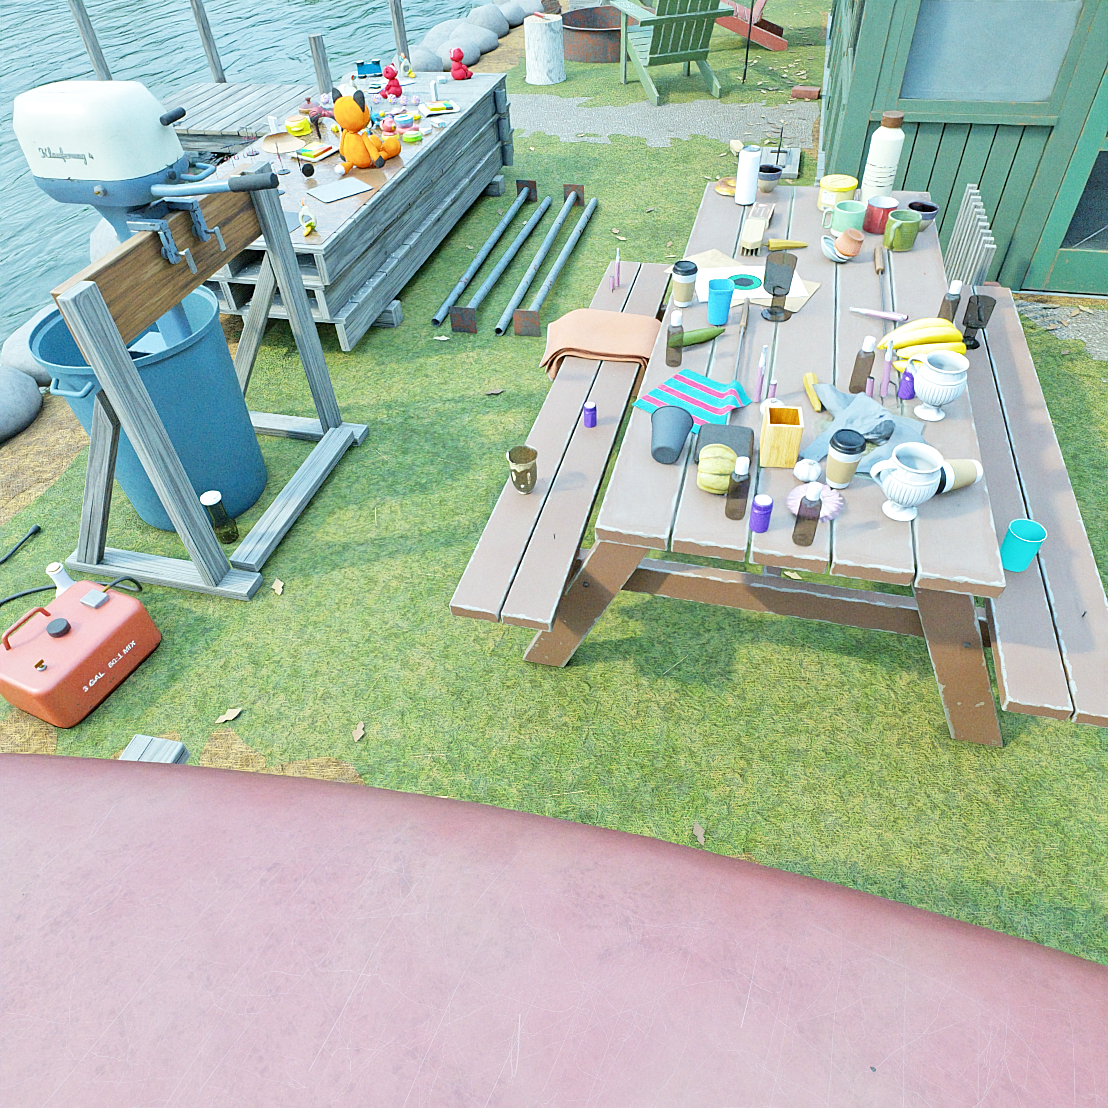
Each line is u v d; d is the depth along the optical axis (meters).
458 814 0.870
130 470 2.451
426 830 0.833
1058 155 3.189
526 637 2.265
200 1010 0.676
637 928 0.727
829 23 7.430
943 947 0.734
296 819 0.839
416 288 3.880
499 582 1.820
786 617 2.273
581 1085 0.626
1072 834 1.781
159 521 2.617
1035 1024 0.661
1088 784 1.866
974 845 1.774
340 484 2.805
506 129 4.616
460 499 2.716
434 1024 0.662
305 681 2.188
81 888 0.761
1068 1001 0.688
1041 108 3.102
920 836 1.794
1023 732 1.972
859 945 0.725
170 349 2.215
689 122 5.523
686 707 2.070
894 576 1.391
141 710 2.143
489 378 3.262
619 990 0.679
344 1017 0.668
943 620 1.704
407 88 4.489
